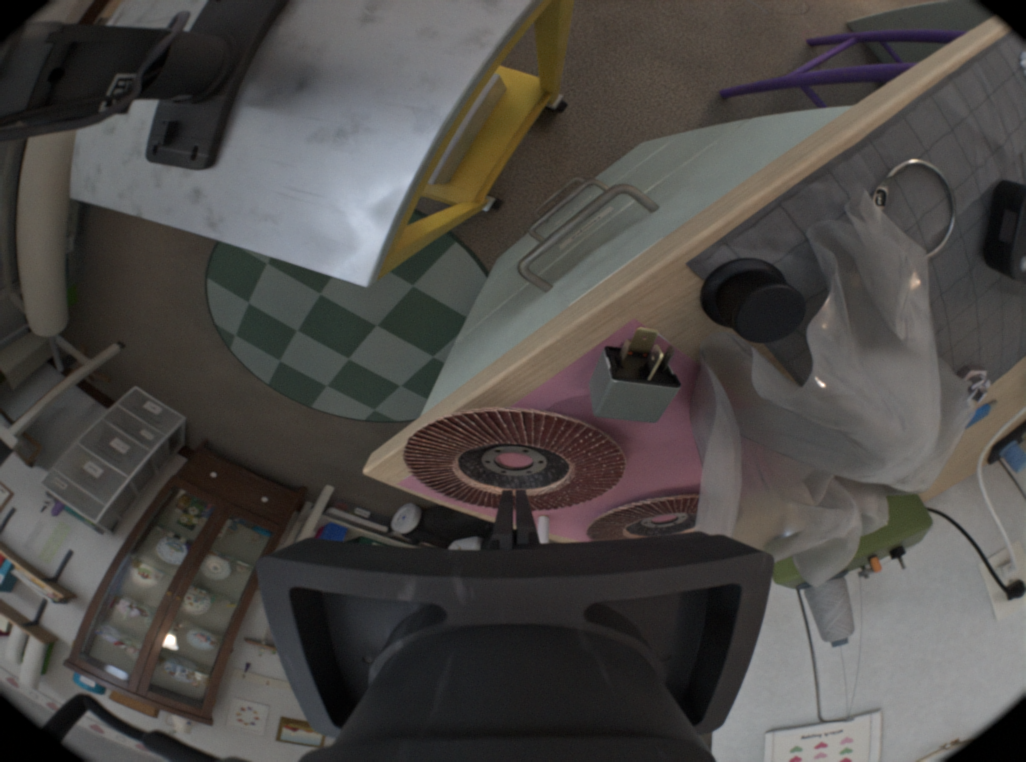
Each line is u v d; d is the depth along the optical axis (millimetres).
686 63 477
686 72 494
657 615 63
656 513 239
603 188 383
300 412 1348
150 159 156
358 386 1207
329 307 988
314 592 62
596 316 147
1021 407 159
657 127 605
